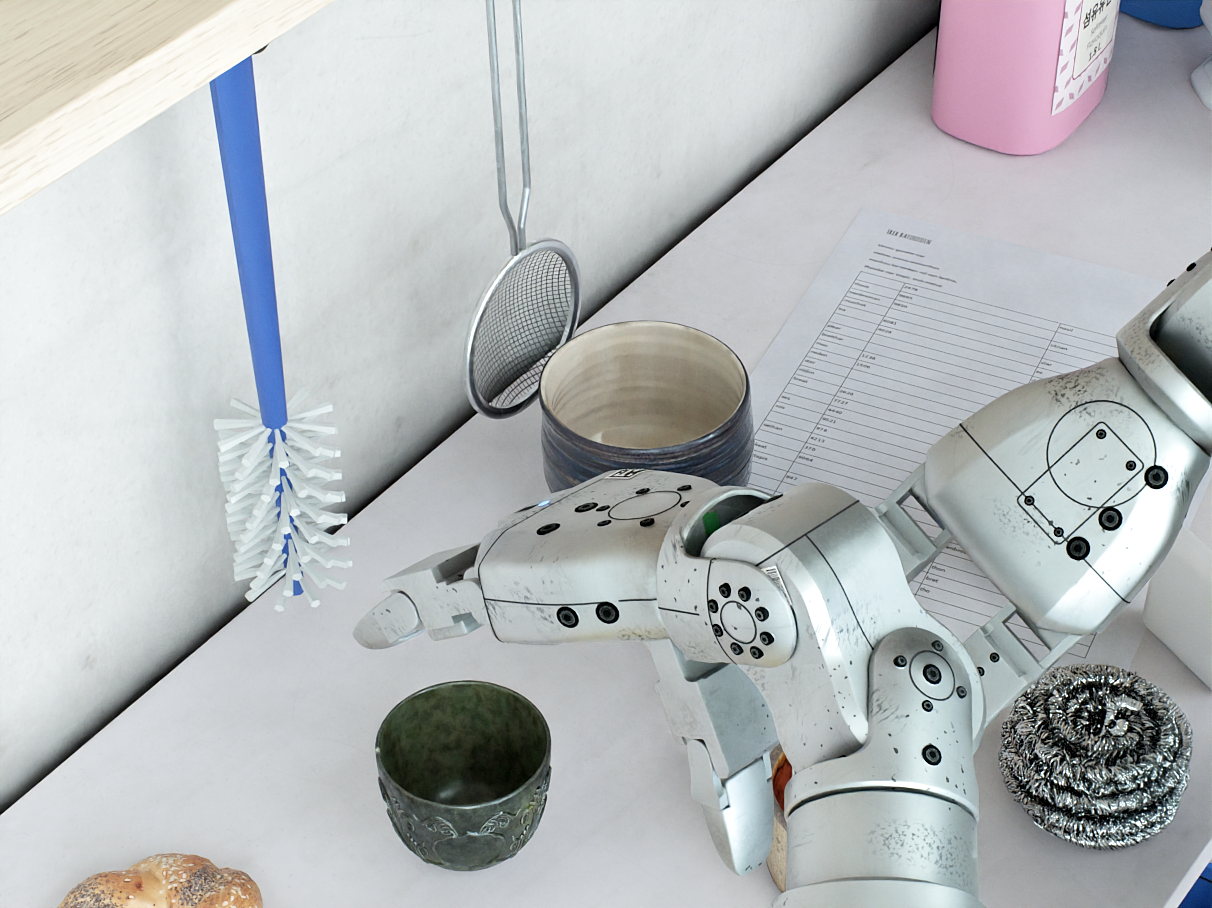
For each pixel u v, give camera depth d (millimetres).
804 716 809
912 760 782
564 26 1273
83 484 1094
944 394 1331
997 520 903
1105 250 1429
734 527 810
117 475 1111
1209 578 1142
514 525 889
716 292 1400
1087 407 895
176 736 1149
